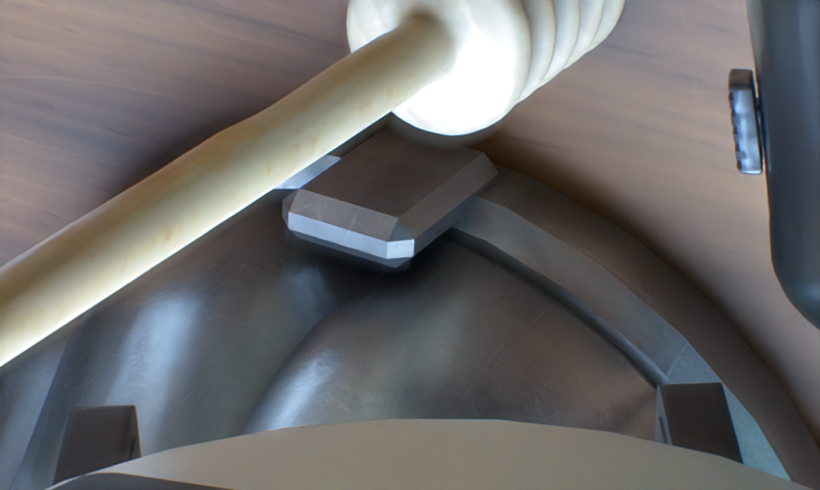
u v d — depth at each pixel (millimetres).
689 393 153
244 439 123
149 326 252
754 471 124
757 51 189
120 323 255
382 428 122
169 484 114
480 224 259
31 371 264
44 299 185
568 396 247
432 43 232
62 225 308
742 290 262
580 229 260
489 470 116
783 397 260
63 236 191
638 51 256
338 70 222
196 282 255
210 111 289
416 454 118
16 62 301
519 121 267
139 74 292
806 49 182
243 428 244
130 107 295
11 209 312
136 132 296
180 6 284
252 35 281
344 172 258
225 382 246
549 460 118
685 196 260
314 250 258
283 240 260
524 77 235
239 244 260
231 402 245
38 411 260
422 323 247
